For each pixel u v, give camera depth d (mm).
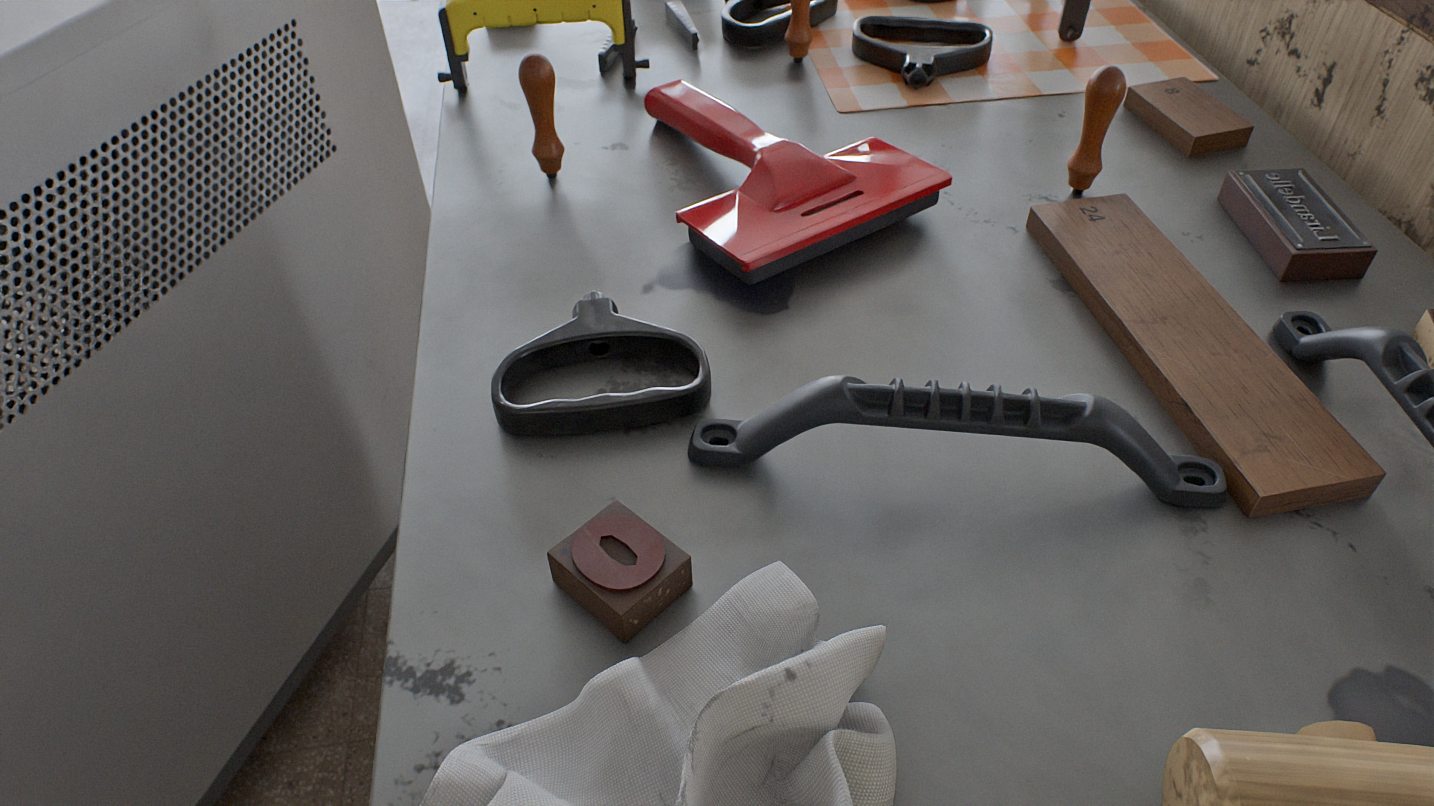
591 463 476
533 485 466
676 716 374
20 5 807
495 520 451
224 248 994
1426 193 650
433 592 423
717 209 594
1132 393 507
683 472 471
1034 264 587
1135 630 406
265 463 1123
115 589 953
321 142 1098
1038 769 364
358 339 1241
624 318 526
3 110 750
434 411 503
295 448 1168
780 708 343
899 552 436
